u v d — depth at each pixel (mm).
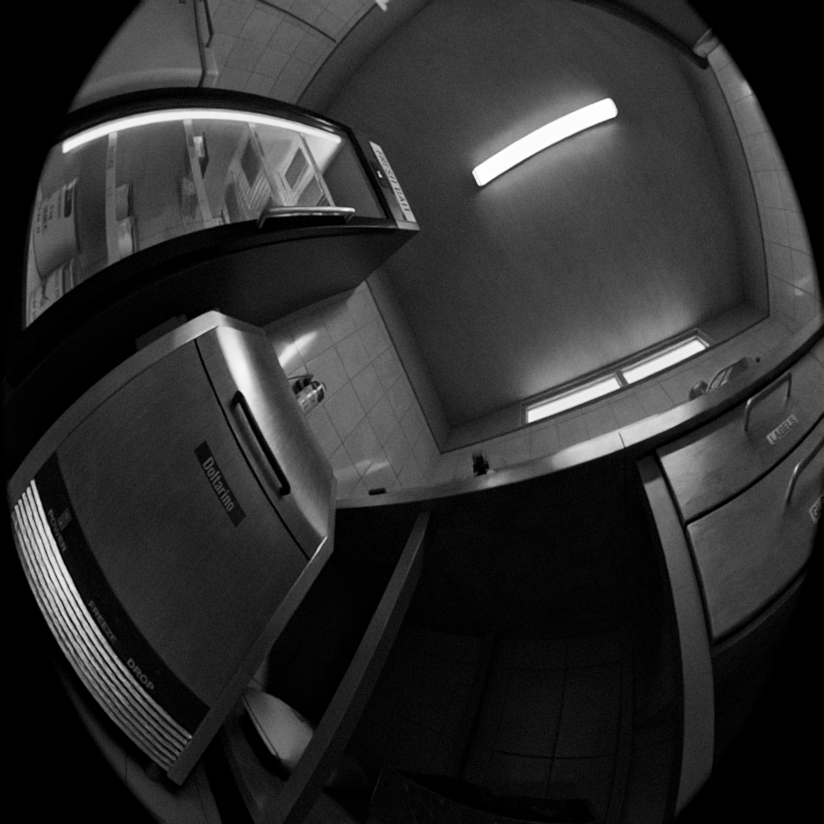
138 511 200
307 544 459
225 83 714
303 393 936
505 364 1977
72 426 104
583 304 1509
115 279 176
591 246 1323
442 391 2345
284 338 1122
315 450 734
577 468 368
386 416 1655
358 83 1421
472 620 726
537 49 834
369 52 1219
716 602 75
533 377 1907
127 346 292
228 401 386
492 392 2126
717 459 163
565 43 705
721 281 746
